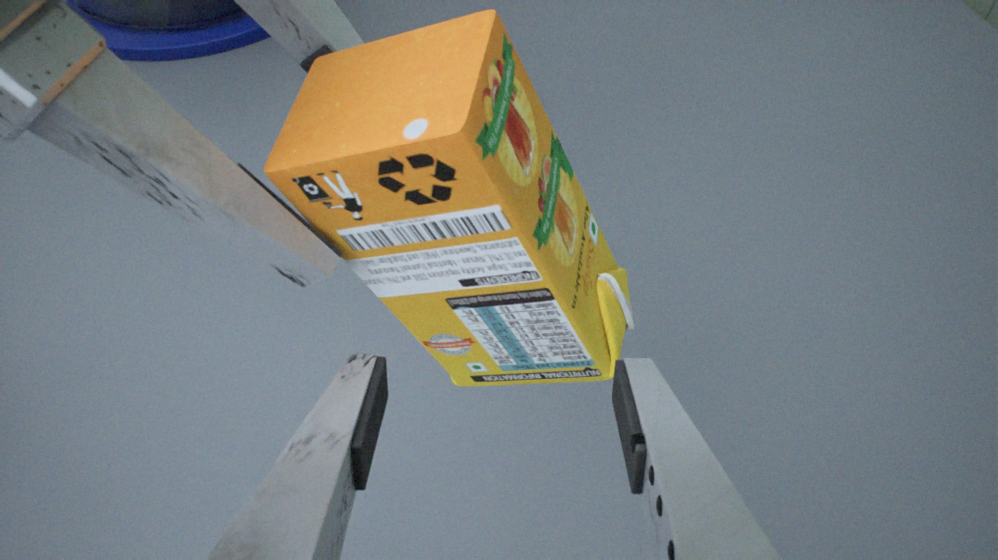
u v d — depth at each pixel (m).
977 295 0.498
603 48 0.664
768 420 0.450
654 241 0.534
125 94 0.144
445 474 0.437
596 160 0.583
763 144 0.588
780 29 0.673
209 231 0.166
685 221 0.544
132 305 0.516
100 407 0.470
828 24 0.675
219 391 0.474
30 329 0.506
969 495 0.419
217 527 0.422
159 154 0.147
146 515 0.428
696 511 0.121
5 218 0.568
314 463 0.131
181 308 0.513
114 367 0.487
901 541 0.405
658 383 0.157
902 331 0.484
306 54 0.195
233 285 0.523
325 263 0.174
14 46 0.128
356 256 0.184
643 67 0.647
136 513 0.429
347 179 0.160
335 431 0.140
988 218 0.537
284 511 0.120
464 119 0.145
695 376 0.469
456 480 0.435
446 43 0.164
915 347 0.476
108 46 0.668
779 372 0.469
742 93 0.624
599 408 0.459
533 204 0.173
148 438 0.456
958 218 0.538
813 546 0.406
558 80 0.640
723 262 0.521
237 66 0.666
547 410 0.459
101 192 0.580
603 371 0.214
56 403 0.472
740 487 0.427
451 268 0.182
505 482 0.433
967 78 0.627
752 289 0.507
